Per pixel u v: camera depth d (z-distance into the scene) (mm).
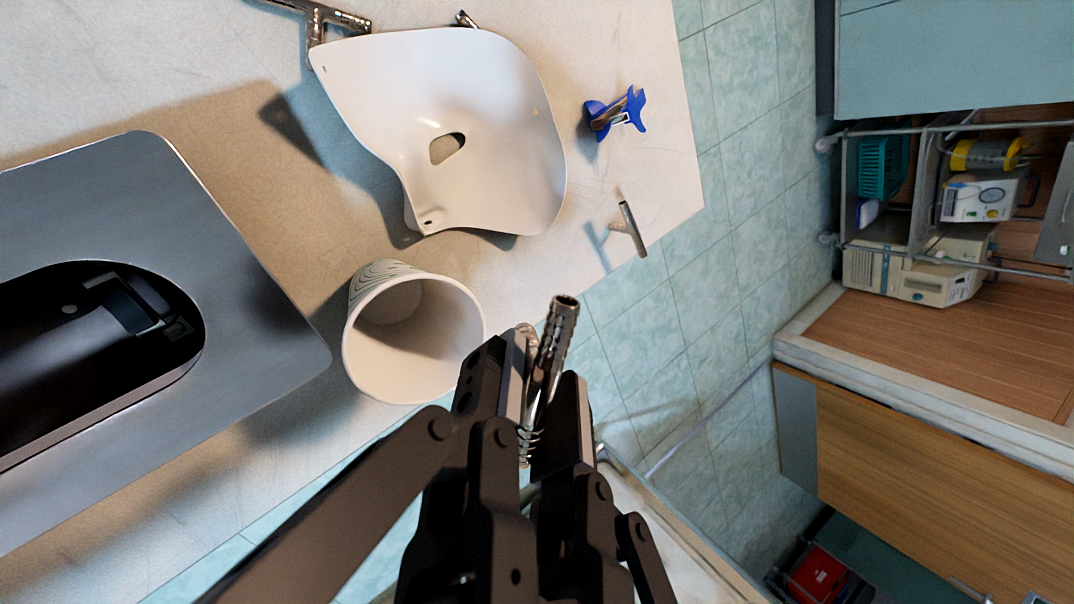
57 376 228
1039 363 1590
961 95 1366
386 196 292
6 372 217
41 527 171
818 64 1706
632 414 1744
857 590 2949
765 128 1666
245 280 184
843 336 2028
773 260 1981
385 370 249
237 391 195
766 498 2789
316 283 284
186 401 185
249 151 245
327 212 275
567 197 371
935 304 1942
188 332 251
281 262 269
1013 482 1513
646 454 1884
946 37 1321
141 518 269
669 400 1858
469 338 253
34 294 195
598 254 410
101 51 204
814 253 2172
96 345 232
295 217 266
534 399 121
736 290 1888
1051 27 1146
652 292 1590
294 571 56
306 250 275
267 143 248
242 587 52
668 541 1202
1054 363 1572
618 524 120
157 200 161
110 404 186
